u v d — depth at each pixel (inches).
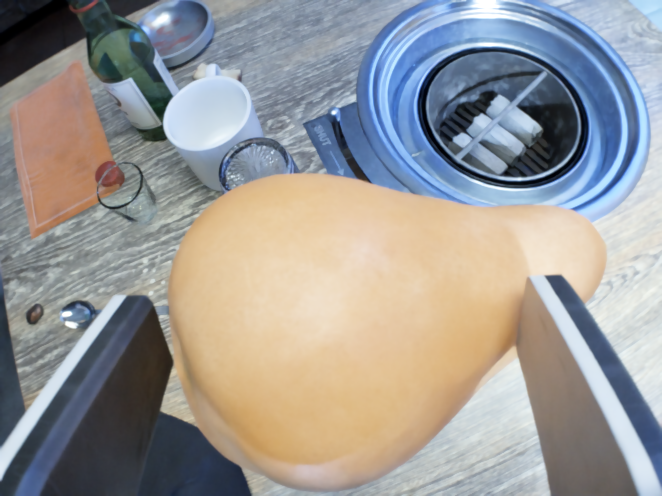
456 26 23.48
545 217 4.81
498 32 23.79
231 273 3.27
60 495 2.48
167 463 16.32
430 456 16.06
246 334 3.12
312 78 22.08
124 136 22.32
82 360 3.28
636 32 21.26
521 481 15.32
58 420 2.71
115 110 23.00
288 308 3.11
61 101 23.73
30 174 22.24
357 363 3.10
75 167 21.98
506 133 23.53
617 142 19.94
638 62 20.59
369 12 23.21
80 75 23.86
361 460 3.31
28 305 19.89
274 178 3.89
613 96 20.64
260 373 3.10
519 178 20.61
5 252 21.03
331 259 3.23
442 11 22.95
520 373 16.62
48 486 2.39
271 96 21.99
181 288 3.55
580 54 21.80
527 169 24.64
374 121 20.69
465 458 15.88
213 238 3.50
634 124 19.50
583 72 22.27
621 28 21.43
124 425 3.39
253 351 3.10
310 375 3.05
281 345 3.07
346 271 3.20
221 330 3.20
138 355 3.74
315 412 3.10
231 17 24.24
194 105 19.19
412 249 3.51
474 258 3.93
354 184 3.84
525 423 16.00
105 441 3.09
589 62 21.54
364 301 3.16
